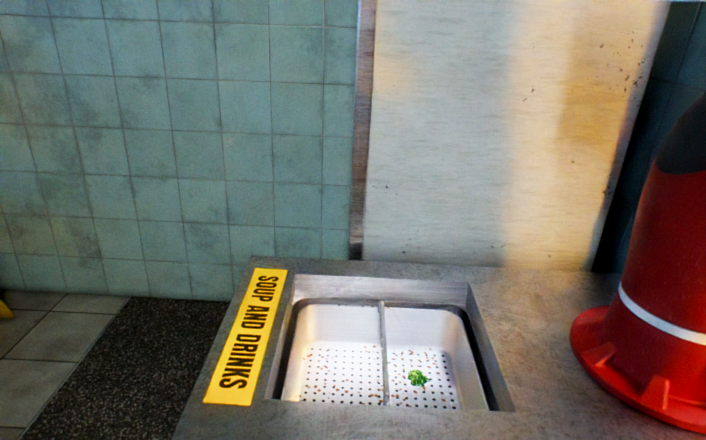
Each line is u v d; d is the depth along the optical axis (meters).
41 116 1.836
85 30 1.694
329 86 1.748
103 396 1.643
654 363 0.508
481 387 0.585
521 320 0.638
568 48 0.647
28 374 1.724
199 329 1.990
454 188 0.741
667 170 0.433
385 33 0.648
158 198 1.968
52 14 1.676
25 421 1.539
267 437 0.455
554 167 0.720
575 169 0.720
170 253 2.079
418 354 0.740
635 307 0.520
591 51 0.648
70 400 1.622
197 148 1.869
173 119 1.822
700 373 0.488
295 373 0.658
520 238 0.774
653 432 0.476
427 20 0.639
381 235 0.781
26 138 1.877
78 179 1.945
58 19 1.682
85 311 2.071
